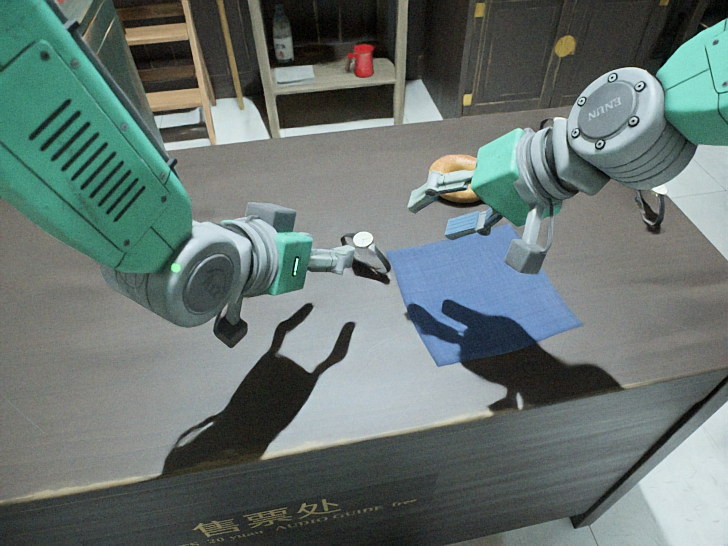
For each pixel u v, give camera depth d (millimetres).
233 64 2324
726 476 1242
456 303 636
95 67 235
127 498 558
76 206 242
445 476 719
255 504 655
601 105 355
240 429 522
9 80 195
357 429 522
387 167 838
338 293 649
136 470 492
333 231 730
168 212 298
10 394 549
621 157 347
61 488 479
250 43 2390
